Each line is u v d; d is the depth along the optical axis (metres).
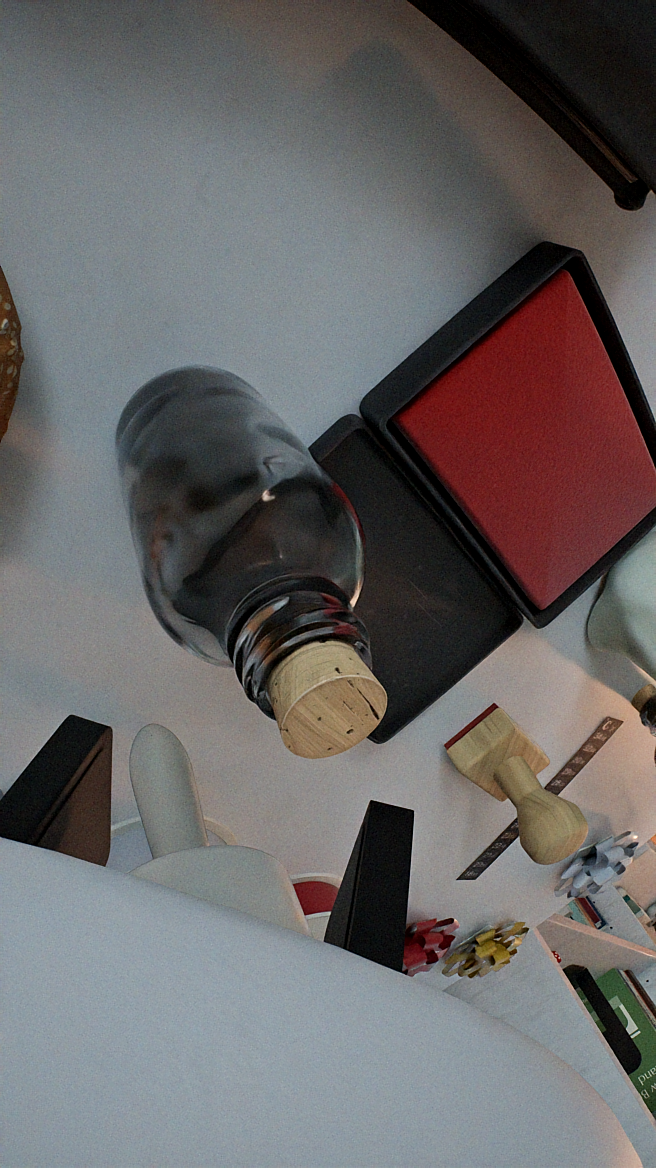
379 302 0.162
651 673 0.234
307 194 0.140
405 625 0.226
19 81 0.106
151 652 0.199
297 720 0.086
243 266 0.145
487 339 0.163
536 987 0.509
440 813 0.312
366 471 0.186
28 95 0.108
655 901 1.625
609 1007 0.789
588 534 0.217
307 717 0.087
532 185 0.155
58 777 0.053
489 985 0.534
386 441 0.172
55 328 0.138
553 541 0.212
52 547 0.168
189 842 0.172
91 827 0.060
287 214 0.141
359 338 0.166
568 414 0.185
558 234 0.166
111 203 0.127
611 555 0.228
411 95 0.133
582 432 0.191
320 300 0.156
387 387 0.169
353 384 0.173
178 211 0.133
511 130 0.145
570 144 0.132
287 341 0.160
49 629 0.182
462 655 0.245
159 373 0.153
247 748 0.238
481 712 0.276
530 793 0.258
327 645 0.090
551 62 0.108
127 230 0.132
